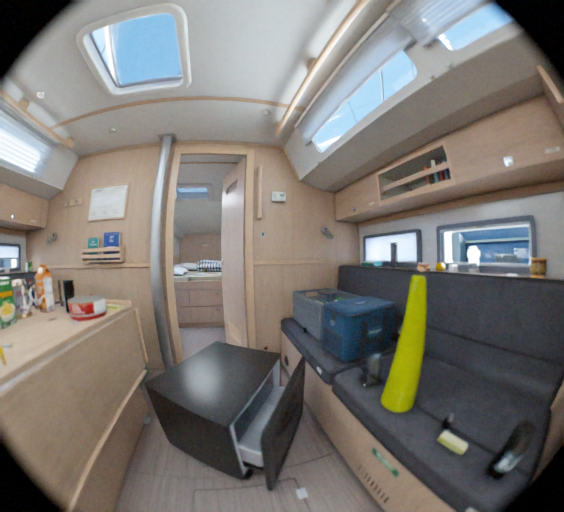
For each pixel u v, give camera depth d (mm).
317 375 871
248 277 1462
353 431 528
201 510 260
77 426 204
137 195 1198
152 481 323
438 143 633
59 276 954
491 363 397
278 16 355
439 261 919
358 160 1060
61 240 959
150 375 1146
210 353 930
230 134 1289
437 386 470
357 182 1349
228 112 1020
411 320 446
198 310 2345
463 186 596
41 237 858
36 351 188
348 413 581
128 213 1181
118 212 1148
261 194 1433
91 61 265
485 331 465
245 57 584
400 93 503
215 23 355
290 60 618
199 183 2120
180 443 541
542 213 302
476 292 536
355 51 496
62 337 310
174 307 1298
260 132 1297
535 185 306
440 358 657
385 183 1139
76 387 277
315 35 453
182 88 710
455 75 277
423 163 849
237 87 798
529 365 231
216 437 455
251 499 355
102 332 502
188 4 223
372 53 450
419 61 339
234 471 450
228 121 1120
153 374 1170
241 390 637
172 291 1294
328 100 828
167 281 1282
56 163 727
